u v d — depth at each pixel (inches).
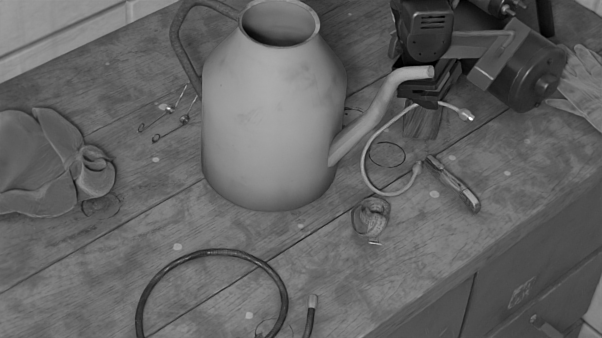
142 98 73.14
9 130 66.47
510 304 80.78
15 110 68.27
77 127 70.98
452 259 65.80
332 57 64.45
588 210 80.75
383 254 65.70
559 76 74.39
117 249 64.64
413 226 67.31
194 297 62.72
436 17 59.54
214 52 65.03
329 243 65.99
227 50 63.41
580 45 78.23
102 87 73.58
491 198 69.26
